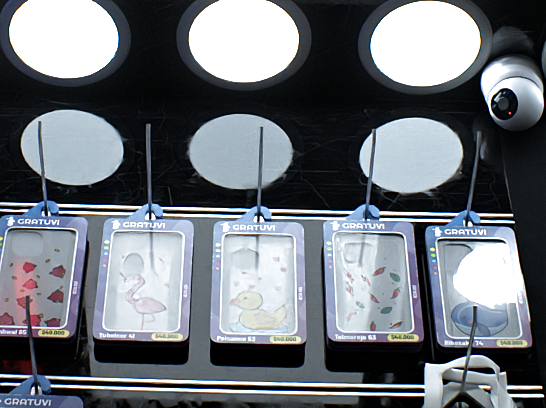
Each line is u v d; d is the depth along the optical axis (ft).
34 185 6.455
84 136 6.707
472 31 6.648
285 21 6.633
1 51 6.791
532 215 6.348
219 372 5.666
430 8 6.569
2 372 5.646
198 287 6.007
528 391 5.644
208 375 5.654
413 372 5.675
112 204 6.371
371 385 5.624
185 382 5.625
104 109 6.853
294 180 6.503
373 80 6.858
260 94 6.927
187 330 5.733
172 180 6.493
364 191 6.454
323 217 6.373
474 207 6.384
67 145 6.658
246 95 6.933
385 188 6.470
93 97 6.918
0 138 6.688
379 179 6.514
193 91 6.923
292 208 6.368
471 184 6.117
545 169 6.574
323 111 6.863
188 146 6.665
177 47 6.747
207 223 6.291
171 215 6.325
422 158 6.623
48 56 6.792
